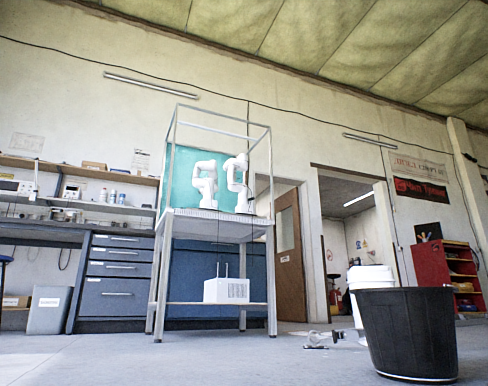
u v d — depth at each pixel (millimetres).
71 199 2837
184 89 4122
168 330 2576
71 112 3430
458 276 4233
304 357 1245
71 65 3619
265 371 973
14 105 3223
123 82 3806
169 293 2621
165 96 3971
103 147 3435
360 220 8509
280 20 4181
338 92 5348
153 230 2587
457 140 6056
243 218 2157
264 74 4800
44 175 3107
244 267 2668
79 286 2276
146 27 4198
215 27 4263
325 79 5254
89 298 2279
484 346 1617
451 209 5453
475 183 5789
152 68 4040
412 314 846
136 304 2385
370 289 906
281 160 4349
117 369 996
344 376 907
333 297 7705
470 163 5955
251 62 4763
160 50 4188
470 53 4644
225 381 841
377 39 4390
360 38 4419
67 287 2296
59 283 2846
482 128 6735
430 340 824
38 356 1246
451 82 5307
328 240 8739
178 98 4037
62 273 2881
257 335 2190
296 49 4595
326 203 7887
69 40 3718
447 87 5405
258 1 3857
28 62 3435
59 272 2875
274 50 4650
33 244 2804
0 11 3510
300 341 1820
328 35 4369
